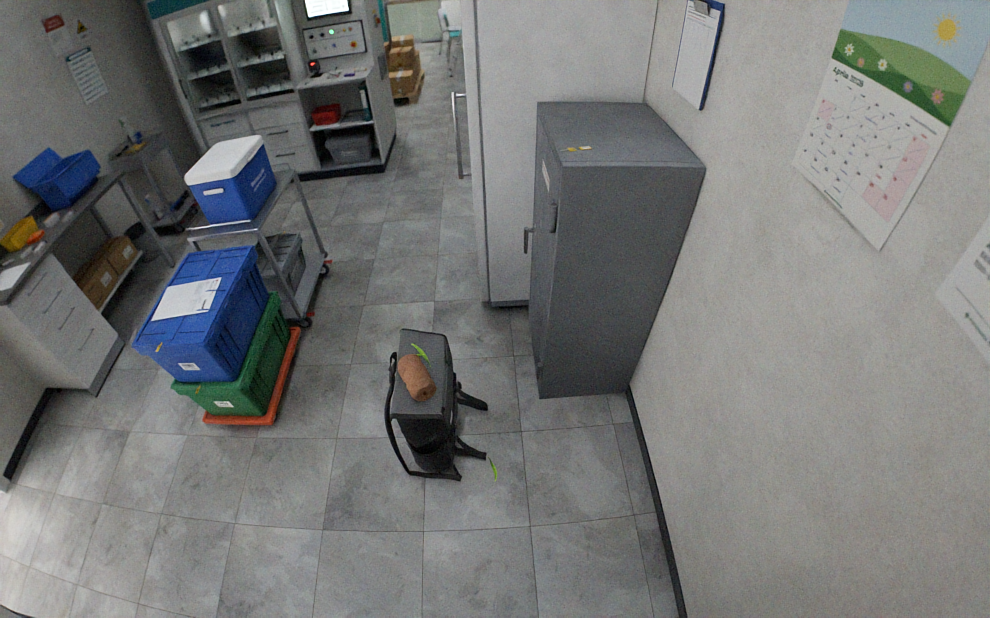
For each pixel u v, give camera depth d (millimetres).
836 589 609
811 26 612
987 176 338
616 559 1504
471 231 2999
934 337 455
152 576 1380
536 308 1972
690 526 1316
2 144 1573
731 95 948
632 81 1479
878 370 572
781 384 859
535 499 1697
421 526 1625
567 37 1353
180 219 3383
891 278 538
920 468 465
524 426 1941
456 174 3595
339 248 2920
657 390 1643
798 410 796
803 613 691
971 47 307
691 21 1042
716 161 1077
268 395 1892
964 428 392
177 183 3510
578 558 1517
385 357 2240
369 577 1474
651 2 1249
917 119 434
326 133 3634
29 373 1832
